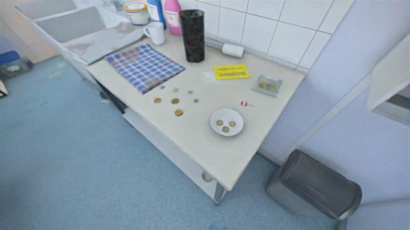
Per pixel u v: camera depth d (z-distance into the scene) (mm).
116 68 661
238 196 1110
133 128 1497
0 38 1980
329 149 832
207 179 976
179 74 645
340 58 548
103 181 1179
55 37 1206
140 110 515
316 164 786
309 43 574
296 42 600
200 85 599
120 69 656
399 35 429
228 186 361
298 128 879
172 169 1238
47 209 1060
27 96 1793
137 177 1198
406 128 553
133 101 542
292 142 985
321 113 729
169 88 587
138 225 1001
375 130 624
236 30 733
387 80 371
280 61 690
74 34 1284
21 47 2054
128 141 1404
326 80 624
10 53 2020
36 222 1013
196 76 636
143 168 1243
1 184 1166
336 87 616
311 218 1024
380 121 592
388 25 431
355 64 532
